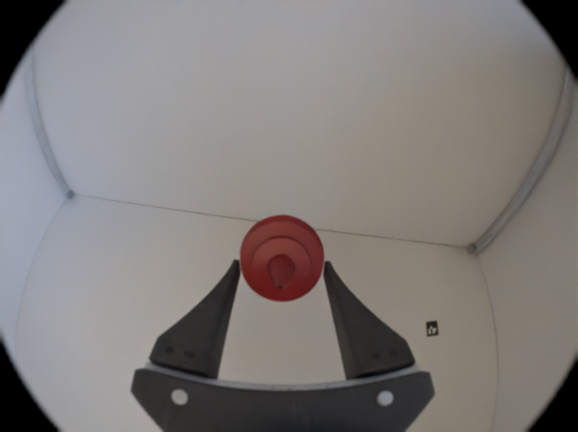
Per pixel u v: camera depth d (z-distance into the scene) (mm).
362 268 486
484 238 497
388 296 442
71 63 169
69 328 254
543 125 183
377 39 213
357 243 531
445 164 356
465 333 369
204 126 353
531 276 276
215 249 481
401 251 526
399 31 193
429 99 267
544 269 229
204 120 343
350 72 263
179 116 335
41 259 328
